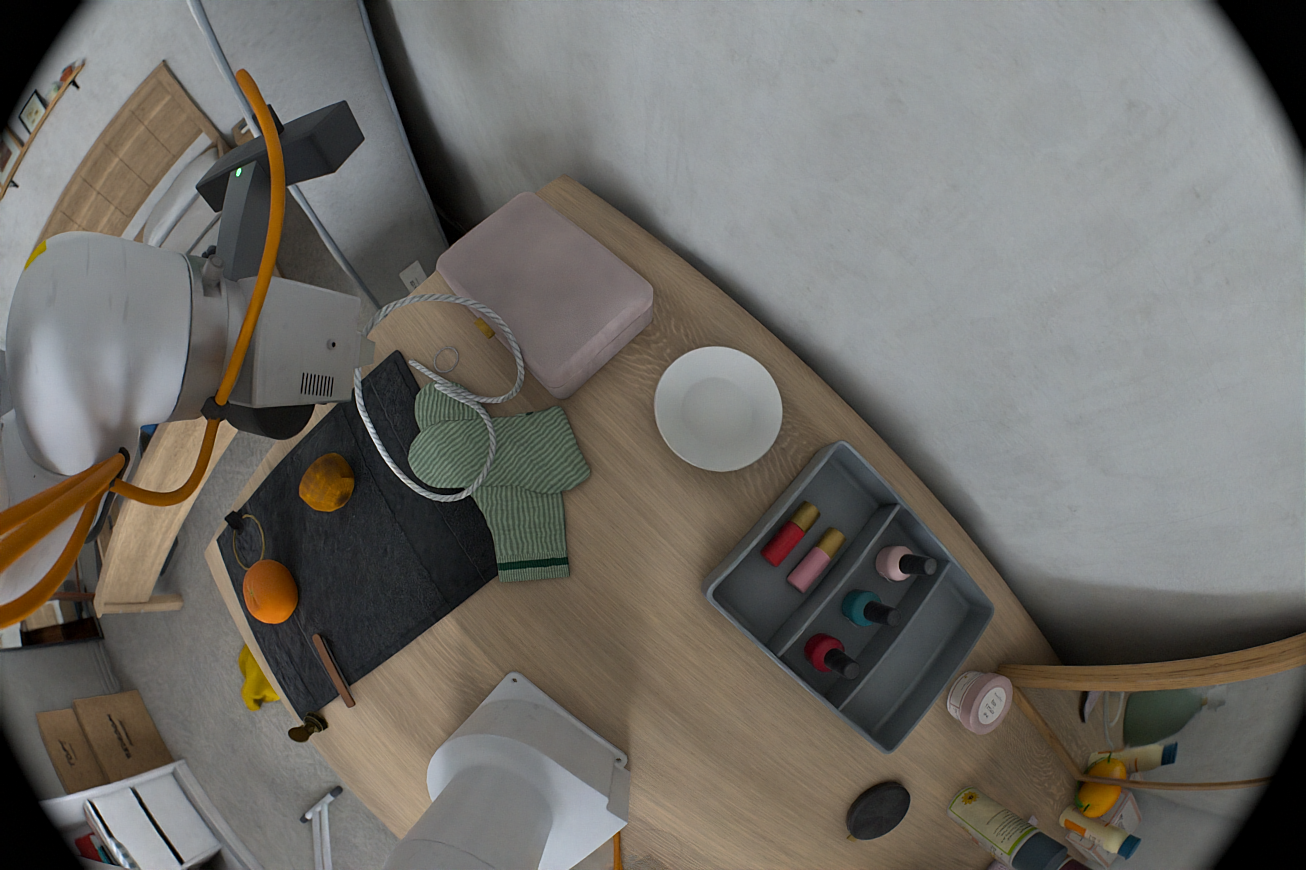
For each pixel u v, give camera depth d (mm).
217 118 1030
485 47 326
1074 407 176
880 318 279
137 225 956
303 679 291
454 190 894
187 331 95
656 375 369
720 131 251
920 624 318
